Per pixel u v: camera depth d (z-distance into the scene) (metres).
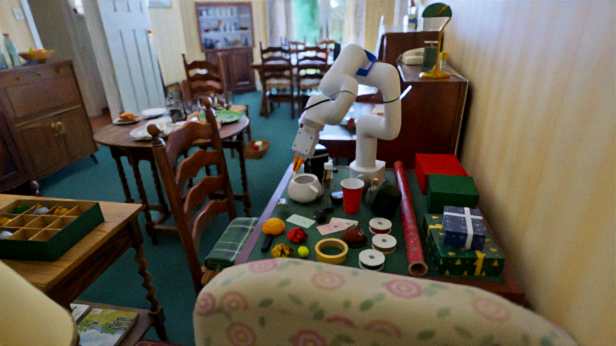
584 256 0.703
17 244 0.964
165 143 1.899
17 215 1.115
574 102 0.767
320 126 1.097
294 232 1.078
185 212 1.227
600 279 0.652
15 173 2.695
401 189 1.287
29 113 2.870
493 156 1.249
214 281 0.698
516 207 1.033
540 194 0.894
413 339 0.550
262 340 0.637
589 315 0.678
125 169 3.487
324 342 0.599
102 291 1.906
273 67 4.691
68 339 0.620
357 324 0.574
